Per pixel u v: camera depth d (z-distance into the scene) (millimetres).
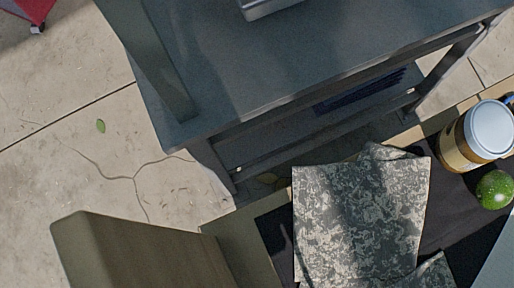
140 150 1419
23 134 1457
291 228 554
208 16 612
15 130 1462
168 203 1372
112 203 1380
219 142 753
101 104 1466
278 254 546
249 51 595
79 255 145
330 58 588
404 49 603
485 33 814
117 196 1385
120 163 1412
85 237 147
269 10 580
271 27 603
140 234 212
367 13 603
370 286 524
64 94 1485
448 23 595
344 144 1391
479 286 517
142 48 357
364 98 1218
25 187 1407
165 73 420
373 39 592
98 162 1416
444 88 1422
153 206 1372
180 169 1397
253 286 539
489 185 503
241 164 1189
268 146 1198
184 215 1361
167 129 574
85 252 145
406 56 771
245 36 601
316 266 531
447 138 510
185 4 620
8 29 1577
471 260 527
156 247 231
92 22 1552
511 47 1451
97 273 143
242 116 577
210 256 419
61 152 1432
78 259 145
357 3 608
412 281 509
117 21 304
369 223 541
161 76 422
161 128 575
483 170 557
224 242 555
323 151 1389
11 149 1445
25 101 1489
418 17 599
